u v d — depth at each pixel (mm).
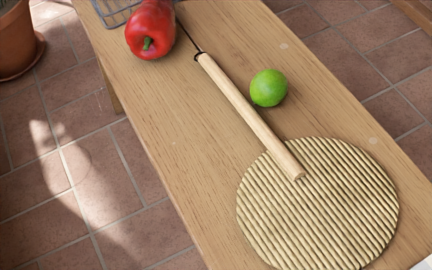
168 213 1154
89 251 1112
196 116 724
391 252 563
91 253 1108
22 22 1403
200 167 669
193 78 772
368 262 550
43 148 1318
